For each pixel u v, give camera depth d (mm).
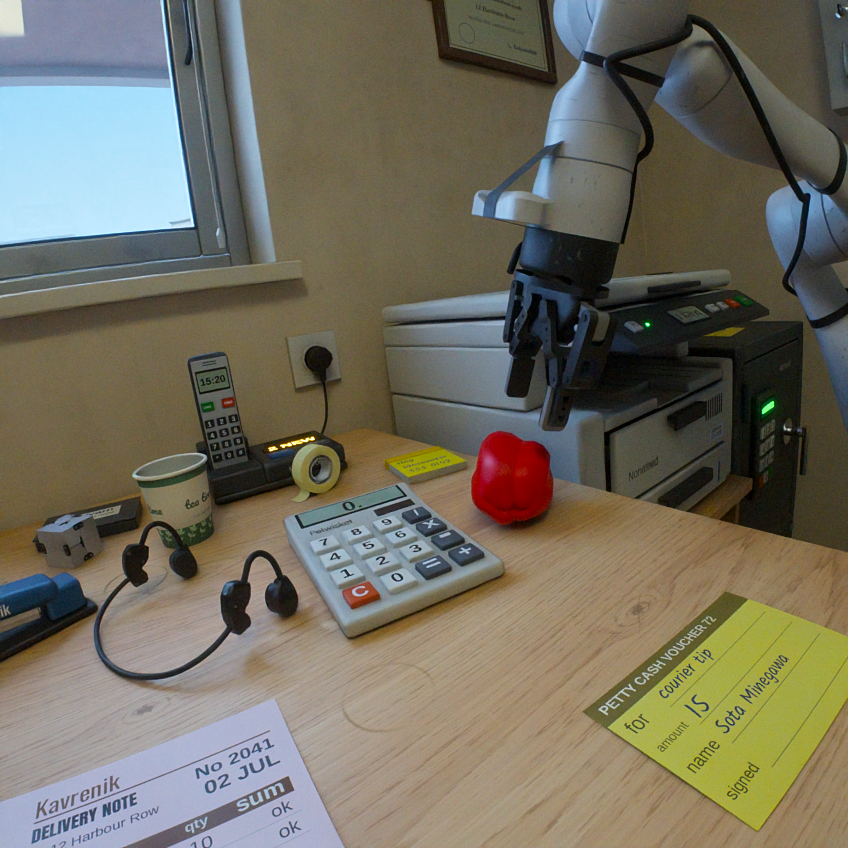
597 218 344
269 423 779
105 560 459
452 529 401
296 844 178
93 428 632
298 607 354
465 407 694
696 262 1248
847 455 1051
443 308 681
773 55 964
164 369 679
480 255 998
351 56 787
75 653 317
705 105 344
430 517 433
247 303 739
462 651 288
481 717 237
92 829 184
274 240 752
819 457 1104
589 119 324
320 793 203
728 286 1197
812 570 302
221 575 411
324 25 752
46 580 344
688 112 355
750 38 990
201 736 240
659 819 170
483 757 214
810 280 467
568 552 380
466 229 970
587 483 560
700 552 349
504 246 1035
